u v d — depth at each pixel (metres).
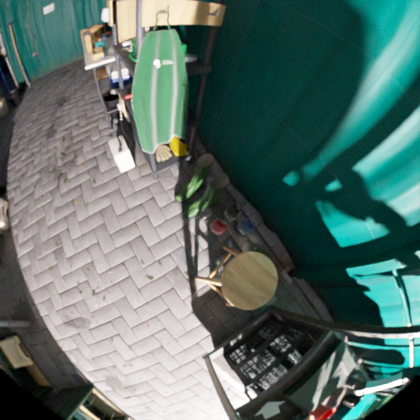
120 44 0.758
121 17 0.624
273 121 0.775
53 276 0.728
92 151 1.304
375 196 0.472
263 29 0.528
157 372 0.578
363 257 0.564
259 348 0.551
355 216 0.581
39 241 0.804
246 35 0.605
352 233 0.623
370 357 0.448
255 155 1.003
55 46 1.528
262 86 0.712
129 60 0.632
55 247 0.839
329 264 0.777
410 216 0.333
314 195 0.770
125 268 0.937
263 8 0.450
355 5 0.189
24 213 0.844
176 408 0.380
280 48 0.524
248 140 0.982
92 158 1.272
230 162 1.254
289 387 0.234
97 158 1.284
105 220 1.060
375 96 0.347
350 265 0.604
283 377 0.277
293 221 1.005
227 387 0.569
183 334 0.791
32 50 1.175
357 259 0.593
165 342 0.731
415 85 0.187
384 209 0.442
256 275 0.687
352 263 0.603
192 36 0.914
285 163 0.830
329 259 0.790
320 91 0.499
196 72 0.687
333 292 0.859
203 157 1.090
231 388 0.564
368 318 0.550
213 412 0.385
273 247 1.226
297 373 0.274
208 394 0.514
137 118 0.673
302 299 1.027
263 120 0.818
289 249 1.122
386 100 0.315
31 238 0.784
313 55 0.443
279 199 1.026
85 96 1.662
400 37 0.138
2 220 0.642
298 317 0.569
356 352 0.641
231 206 1.120
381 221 0.470
